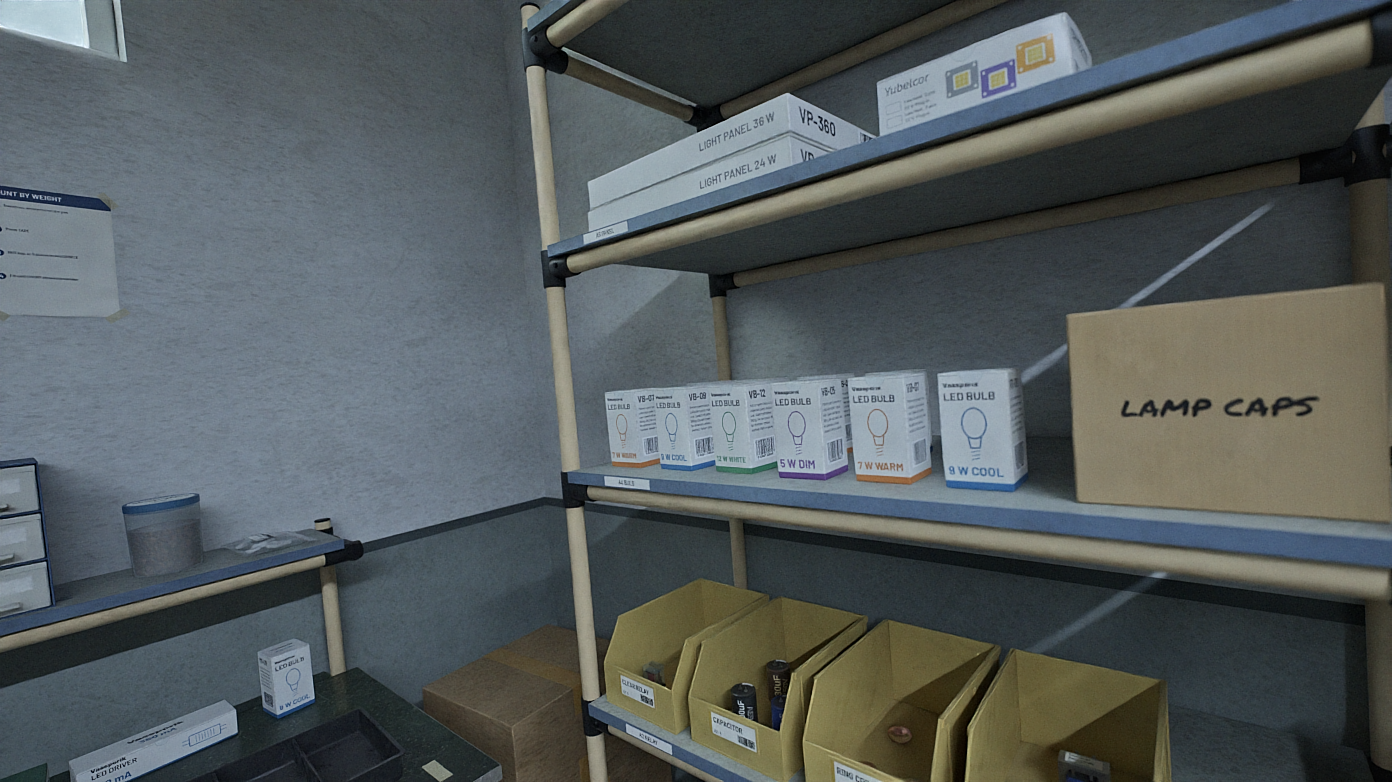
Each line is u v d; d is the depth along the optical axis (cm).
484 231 162.5
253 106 124.0
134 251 109.5
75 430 103.0
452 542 152.6
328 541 113.4
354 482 135.9
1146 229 79.6
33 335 99.8
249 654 120.2
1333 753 69.1
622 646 94.7
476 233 160.7
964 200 75.5
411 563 144.7
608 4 79.2
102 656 104.5
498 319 164.8
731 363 126.2
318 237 132.2
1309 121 55.9
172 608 111.6
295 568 108.9
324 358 132.2
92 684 103.4
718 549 132.7
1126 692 67.6
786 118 65.4
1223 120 53.8
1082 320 49.6
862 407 65.8
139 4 111.2
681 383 135.9
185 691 112.6
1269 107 51.5
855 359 108.0
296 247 128.9
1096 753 69.9
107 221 106.8
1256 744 71.6
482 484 159.4
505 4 167.2
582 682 94.0
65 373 102.4
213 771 89.3
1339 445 41.0
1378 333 39.4
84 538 103.4
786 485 67.8
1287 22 38.1
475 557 157.2
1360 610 69.7
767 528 123.6
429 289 150.5
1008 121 49.8
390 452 142.0
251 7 124.4
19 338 98.6
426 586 147.3
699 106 120.2
